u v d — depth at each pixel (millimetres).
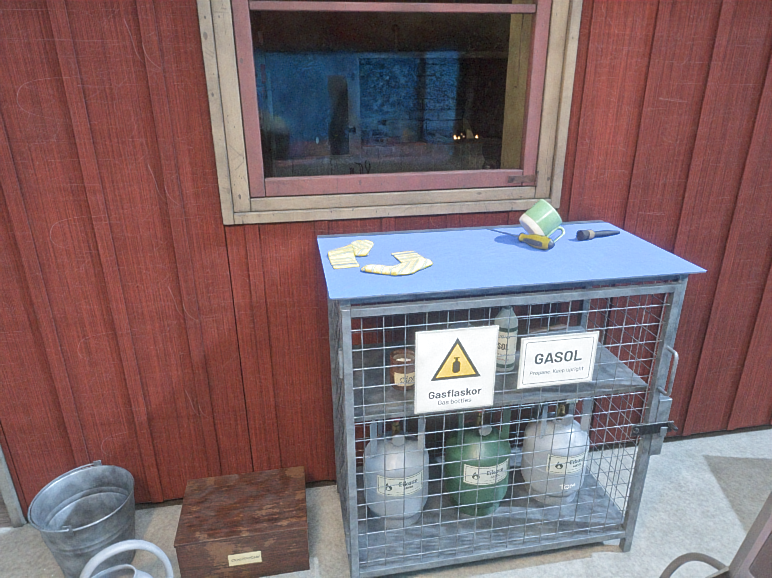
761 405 2238
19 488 1788
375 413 1407
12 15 1322
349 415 1325
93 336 1646
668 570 460
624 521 1651
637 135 1713
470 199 1690
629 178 1764
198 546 1554
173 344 1699
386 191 1640
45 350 1636
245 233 1605
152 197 1531
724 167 1810
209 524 1603
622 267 1368
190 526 1596
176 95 1448
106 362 1683
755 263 1973
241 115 1496
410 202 1660
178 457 1849
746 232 1918
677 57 1646
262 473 1801
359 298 1242
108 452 1797
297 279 1693
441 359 1317
